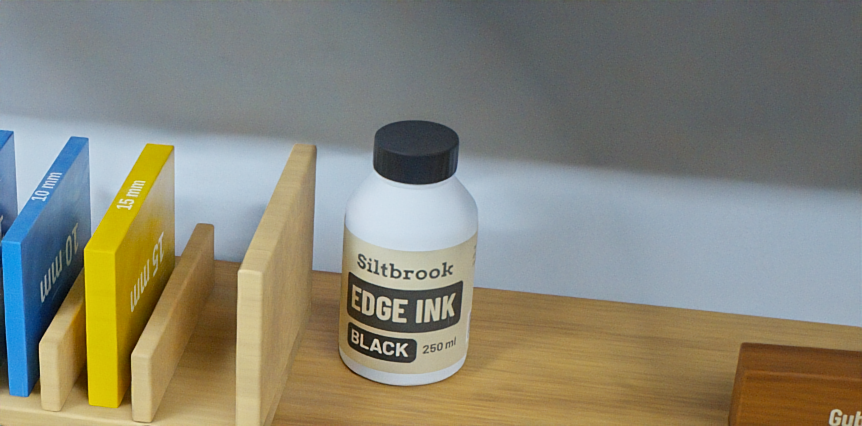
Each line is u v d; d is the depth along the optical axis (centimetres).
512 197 106.4
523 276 108.6
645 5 99.1
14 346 97.2
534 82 102.7
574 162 104.4
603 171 104.2
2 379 100.2
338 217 109.7
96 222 113.9
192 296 102.0
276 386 98.1
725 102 100.6
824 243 103.1
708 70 100.0
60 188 99.5
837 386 92.3
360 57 104.5
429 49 103.3
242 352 92.8
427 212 96.1
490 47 102.4
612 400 99.2
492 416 98.3
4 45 109.6
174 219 104.7
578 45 101.1
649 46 100.2
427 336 99.0
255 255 91.7
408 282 97.3
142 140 110.4
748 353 94.1
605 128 103.0
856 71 98.1
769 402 93.5
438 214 96.2
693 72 100.3
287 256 96.5
